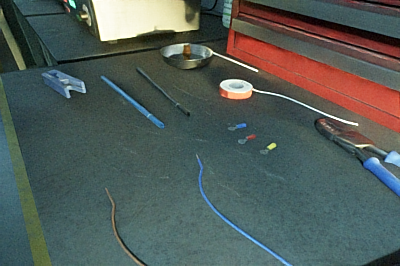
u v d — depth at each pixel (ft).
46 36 2.243
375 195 0.936
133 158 1.046
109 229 0.789
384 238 0.798
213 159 1.059
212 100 1.449
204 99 1.455
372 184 0.979
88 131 1.179
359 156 1.066
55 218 0.813
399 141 1.204
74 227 0.790
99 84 1.555
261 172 1.009
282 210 0.868
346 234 0.805
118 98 1.429
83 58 1.896
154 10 2.131
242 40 1.877
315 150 1.129
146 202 0.875
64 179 0.943
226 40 2.336
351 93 1.372
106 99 1.416
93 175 0.964
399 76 1.068
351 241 0.786
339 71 1.382
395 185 0.926
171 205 0.868
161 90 1.479
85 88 1.509
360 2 1.191
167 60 1.737
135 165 1.014
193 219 0.828
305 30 1.458
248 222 0.826
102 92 1.477
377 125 1.306
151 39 2.281
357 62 1.181
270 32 1.511
